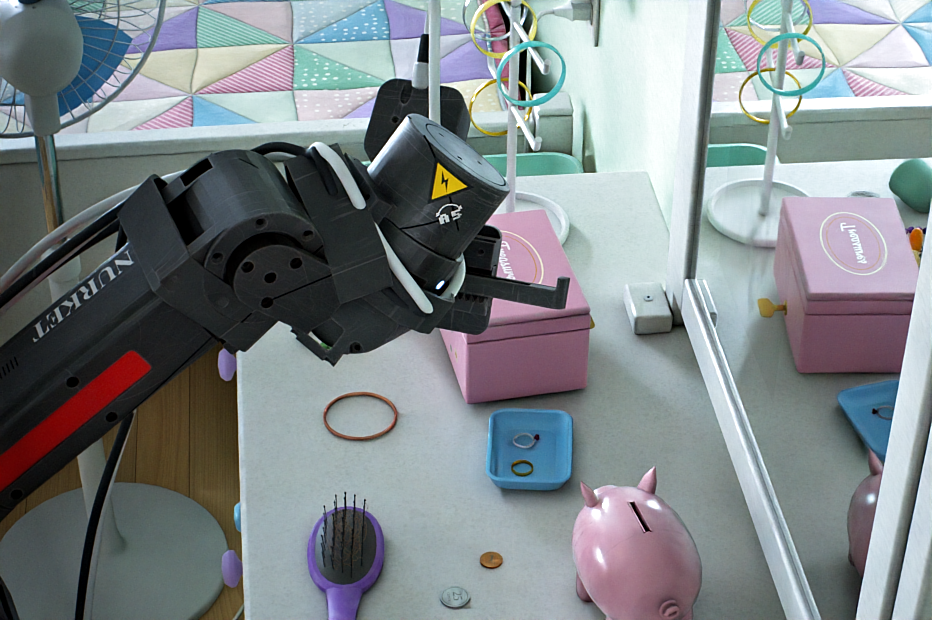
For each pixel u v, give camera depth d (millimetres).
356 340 892
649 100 2123
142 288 827
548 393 1717
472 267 1003
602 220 1961
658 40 2052
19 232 2493
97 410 841
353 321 891
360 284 859
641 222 1963
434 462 1627
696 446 1671
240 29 2871
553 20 2816
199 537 2629
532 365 1681
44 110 2096
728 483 1633
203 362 2996
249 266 827
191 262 818
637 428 1685
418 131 868
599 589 1416
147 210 841
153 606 2506
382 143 947
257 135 2481
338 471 1607
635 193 2009
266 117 2655
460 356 1680
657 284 1834
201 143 2466
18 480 839
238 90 2714
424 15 2946
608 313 1826
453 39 2883
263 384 1697
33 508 2658
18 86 2018
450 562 1526
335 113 2677
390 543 1539
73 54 2025
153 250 829
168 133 2469
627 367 1758
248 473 1596
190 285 823
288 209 831
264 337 1755
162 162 2478
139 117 2634
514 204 1910
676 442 1673
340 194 862
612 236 1937
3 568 2545
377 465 1618
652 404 1715
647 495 1460
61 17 2026
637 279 1877
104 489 912
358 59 2814
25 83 2015
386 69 2793
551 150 2580
